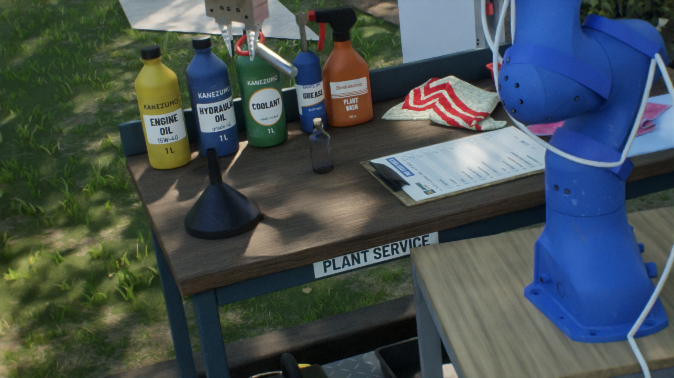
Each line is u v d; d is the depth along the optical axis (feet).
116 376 8.499
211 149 5.683
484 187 5.856
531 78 4.348
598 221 4.720
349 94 6.906
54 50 20.787
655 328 4.619
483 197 5.751
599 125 4.667
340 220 5.684
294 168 6.437
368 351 8.844
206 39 6.509
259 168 6.500
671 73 7.263
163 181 6.479
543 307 4.864
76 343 10.326
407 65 7.360
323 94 6.880
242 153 6.768
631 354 4.492
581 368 4.439
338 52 6.835
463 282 5.221
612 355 4.501
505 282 5.174
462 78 7.533
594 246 4.708
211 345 5.516
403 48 13.556
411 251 5.592
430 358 5.791
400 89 7.405
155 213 6.044
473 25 12.669
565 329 4.684
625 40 4.511
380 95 7.371
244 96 6.705
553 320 4.781
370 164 6.124
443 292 5.152
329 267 5.586
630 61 4.510
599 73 4.432
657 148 6.066
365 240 5.515
